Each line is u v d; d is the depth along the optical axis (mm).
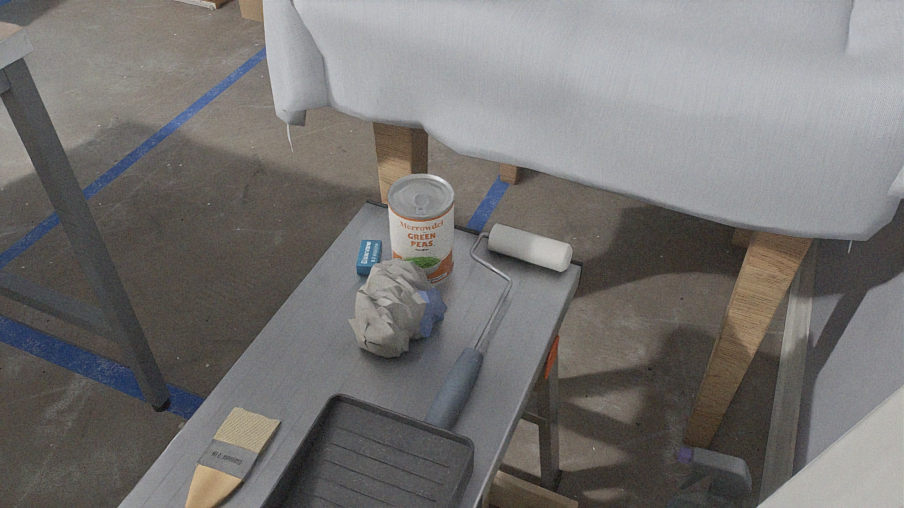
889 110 705
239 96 2119
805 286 1499
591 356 1456
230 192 1810
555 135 894
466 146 944
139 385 1311
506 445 756
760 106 754
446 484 671
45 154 957
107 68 2223
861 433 700
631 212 1768
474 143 939
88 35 2366
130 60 2257
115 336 1220
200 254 1654
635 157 854
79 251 1082
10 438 1316
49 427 1332
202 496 682
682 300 1564
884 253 1029
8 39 855
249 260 1641
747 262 1003
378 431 705
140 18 2452
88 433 1324
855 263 1182
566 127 876
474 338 830
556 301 871
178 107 2076
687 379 1418
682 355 1459
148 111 2060
